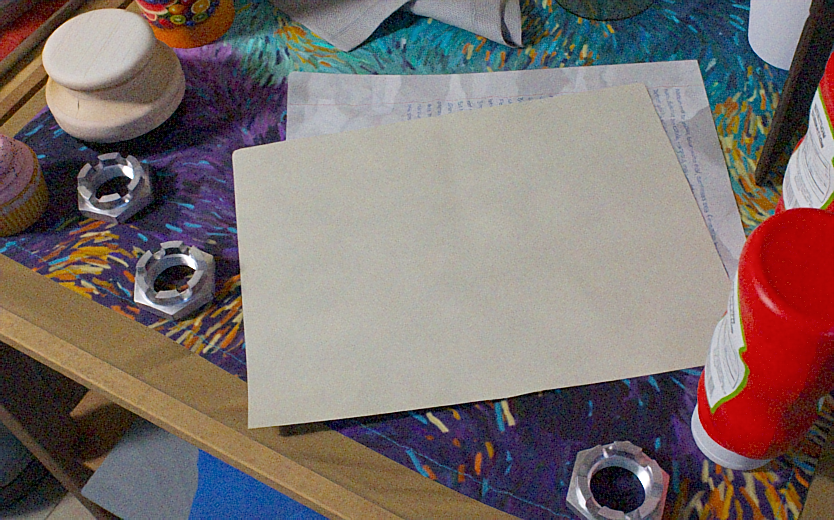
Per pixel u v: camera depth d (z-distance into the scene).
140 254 0.594
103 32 0.615
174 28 0.683
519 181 0.602
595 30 0.679
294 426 0.519
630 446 0.477
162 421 0.542
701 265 0.557
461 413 0.515
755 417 0.412
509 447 0.502
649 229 0.574
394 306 0.555
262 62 0.686
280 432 0.518
